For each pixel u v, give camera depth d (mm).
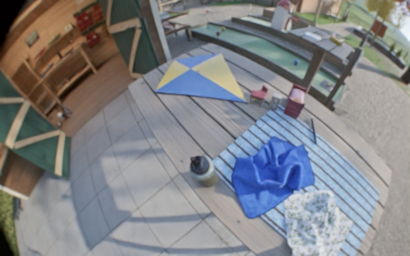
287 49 2171
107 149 1297
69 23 1114
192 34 2700
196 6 5588
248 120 570
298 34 684
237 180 442
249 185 435
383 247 707
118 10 768
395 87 2404
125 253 776
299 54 2067
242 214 395
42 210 672
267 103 632
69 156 1201
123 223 923
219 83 675
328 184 432
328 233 338
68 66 1766
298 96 532
